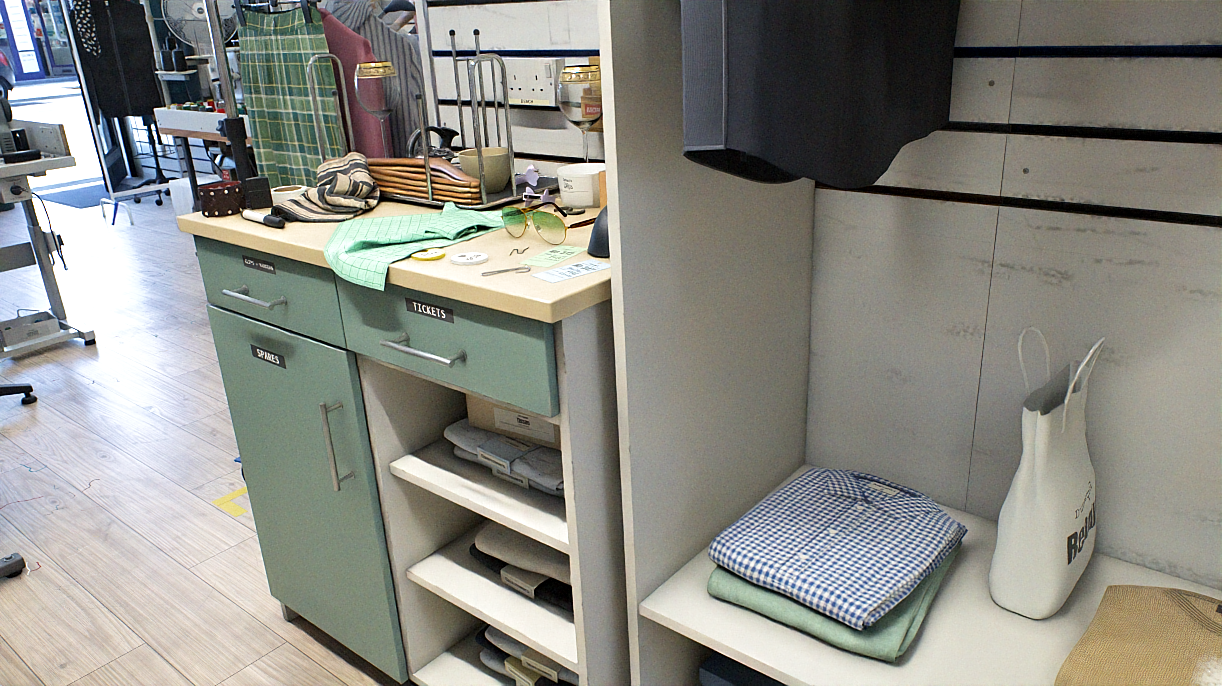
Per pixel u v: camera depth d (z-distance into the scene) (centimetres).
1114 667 101.2
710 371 127.7
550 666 152.3
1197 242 111.1
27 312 411.0
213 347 355.2
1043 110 117.6
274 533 177.7
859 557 119.4
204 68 597.9
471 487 139.5
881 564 117.9
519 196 154.5
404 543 154.3
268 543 181.1
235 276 154.3
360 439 144.1
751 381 137.9
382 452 146.5
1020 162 121.4
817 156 92.2
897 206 134.4
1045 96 116.9
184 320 388.9
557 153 175.5
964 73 122.5
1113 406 123.5
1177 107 108.0
